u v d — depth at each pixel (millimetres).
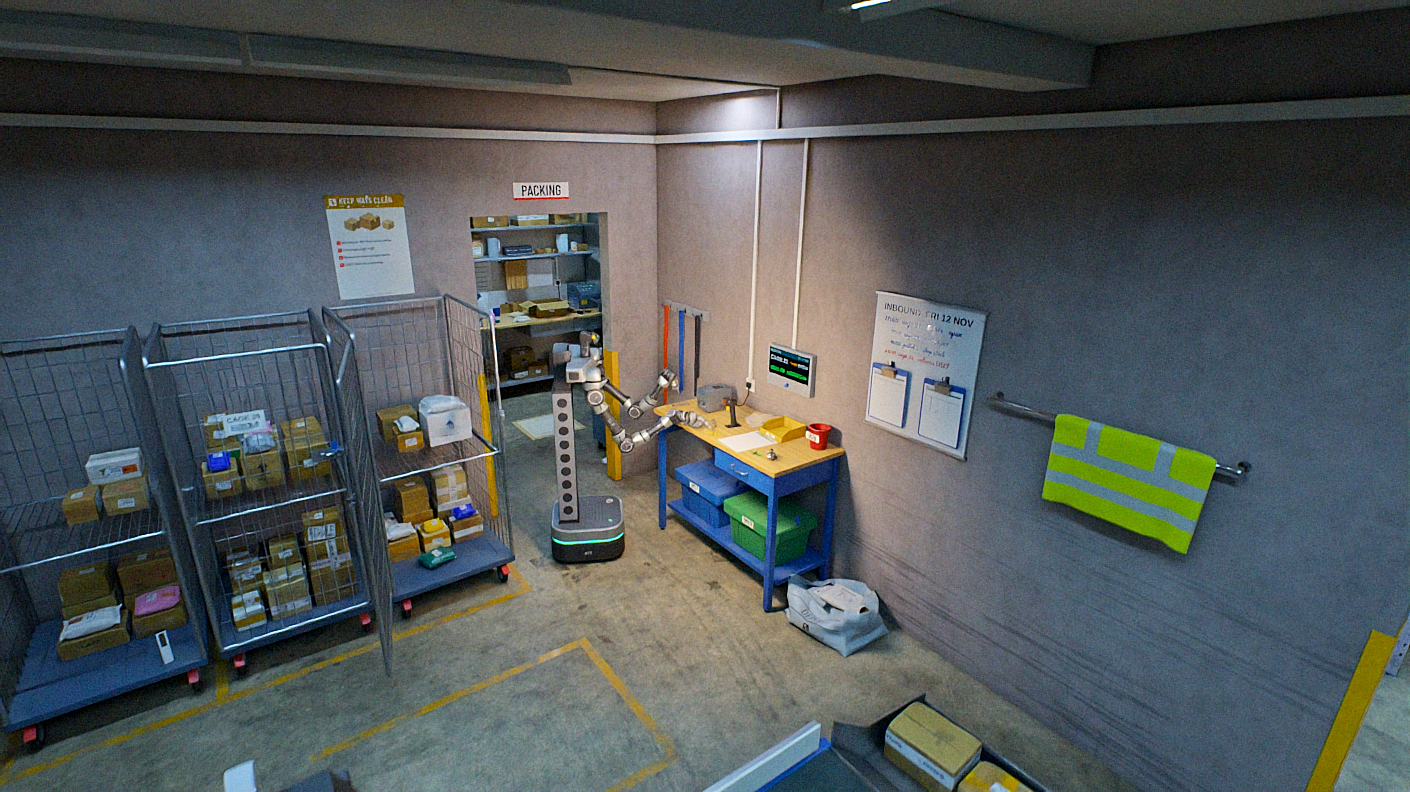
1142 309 2449
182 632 3371
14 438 3234
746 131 3960
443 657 3485
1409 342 1907
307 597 3383
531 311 7371
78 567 3391
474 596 3977
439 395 4192
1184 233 2301
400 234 3992
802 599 3748
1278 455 2199
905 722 2148
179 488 2934
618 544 4312
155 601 3359
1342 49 1911
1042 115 2575
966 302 3027
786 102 3709
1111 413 2602
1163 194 2330
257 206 3547
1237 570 2352
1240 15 1927
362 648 3545
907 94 3082
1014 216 2775
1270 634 2306
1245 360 2225
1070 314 2662
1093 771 2855
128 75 3122
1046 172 2639
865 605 3615
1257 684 2365
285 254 3680
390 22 2111
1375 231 1922
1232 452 2301
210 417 3474
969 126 2824
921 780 2071
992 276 2902
